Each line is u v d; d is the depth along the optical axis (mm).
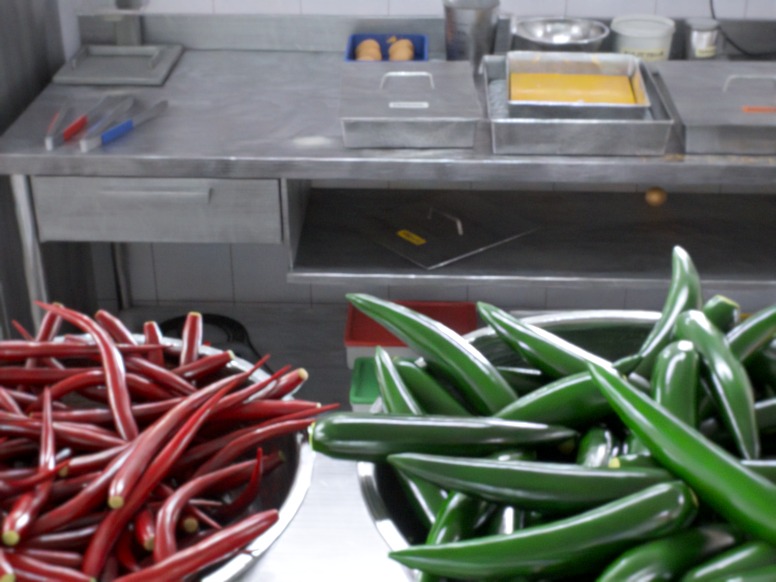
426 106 2199
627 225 2501
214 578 445
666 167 2120
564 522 403
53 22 2683
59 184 2197
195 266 3032
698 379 497
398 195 2643
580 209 2574
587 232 2471
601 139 2130
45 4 2626
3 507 485
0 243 2375
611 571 382
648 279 2284
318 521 589
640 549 395
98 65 2579
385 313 549
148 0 2569
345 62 2440
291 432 522
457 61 2554
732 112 2165
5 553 434
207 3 2714
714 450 422
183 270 3038
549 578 400
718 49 2685
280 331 2911
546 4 2683
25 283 2525
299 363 2778
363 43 2638
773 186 2866
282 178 2193
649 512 405
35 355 562
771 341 542
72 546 477
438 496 453
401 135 2168
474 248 2386
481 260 2357
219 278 3045
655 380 499
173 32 2718
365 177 2153
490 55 2558
